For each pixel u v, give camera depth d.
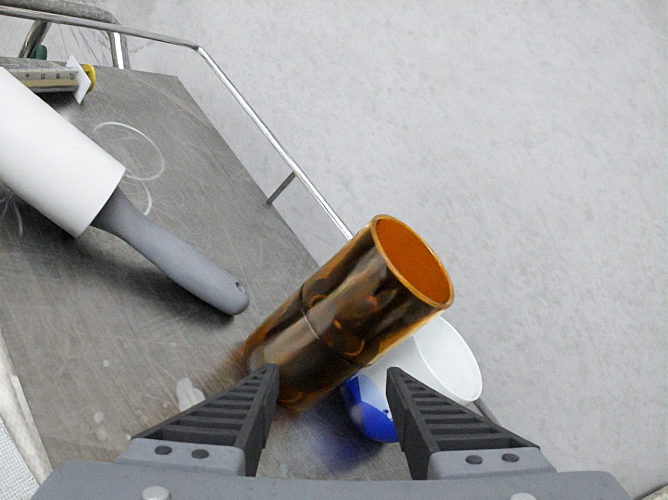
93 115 0.366
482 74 0.408
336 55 0.469
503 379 0.443
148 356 0.269
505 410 0.446
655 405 0.377
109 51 0.624
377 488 0.099
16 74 0.296
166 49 0.572
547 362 0.421
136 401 0.244
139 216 0.287
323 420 0.333
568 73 0.373
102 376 0.239
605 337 0.393
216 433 0.130
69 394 0.219
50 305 0.241
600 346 0.396
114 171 0.263
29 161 0.230
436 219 0.450
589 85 0.367
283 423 0.307
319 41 0.475
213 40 0.535
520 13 0.381
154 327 0.285
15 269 0.237
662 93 0.338
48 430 0.198
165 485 0.094
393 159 0.460
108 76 0.415
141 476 0.096
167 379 0.268
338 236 0.500
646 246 0.366
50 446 0.194
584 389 0.407
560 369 0.416
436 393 0.173
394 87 0.447
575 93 0.374
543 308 0.416
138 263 0.308
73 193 0.246
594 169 0.377
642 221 0.364
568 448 0.421
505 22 0.389
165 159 0.399
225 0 0.519
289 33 0.489
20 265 0.241
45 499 0.082
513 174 0.411
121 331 0.266
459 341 0.368
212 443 0.131
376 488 0.099
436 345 0.377
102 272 0.282
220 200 0.417
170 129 0.433
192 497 0.091
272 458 0.282
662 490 0.366
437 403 0.166
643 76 0.343
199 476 0.100
